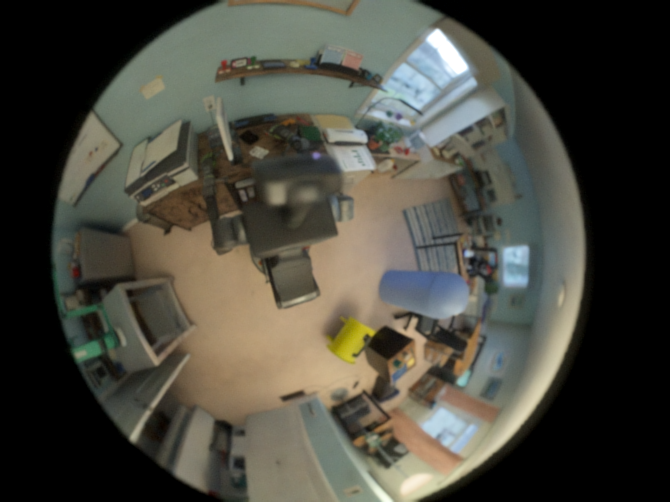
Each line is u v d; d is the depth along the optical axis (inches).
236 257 52.85
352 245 67.63
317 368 58.60
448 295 35.93
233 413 41.78
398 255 76.07
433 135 45.06
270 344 53.77
